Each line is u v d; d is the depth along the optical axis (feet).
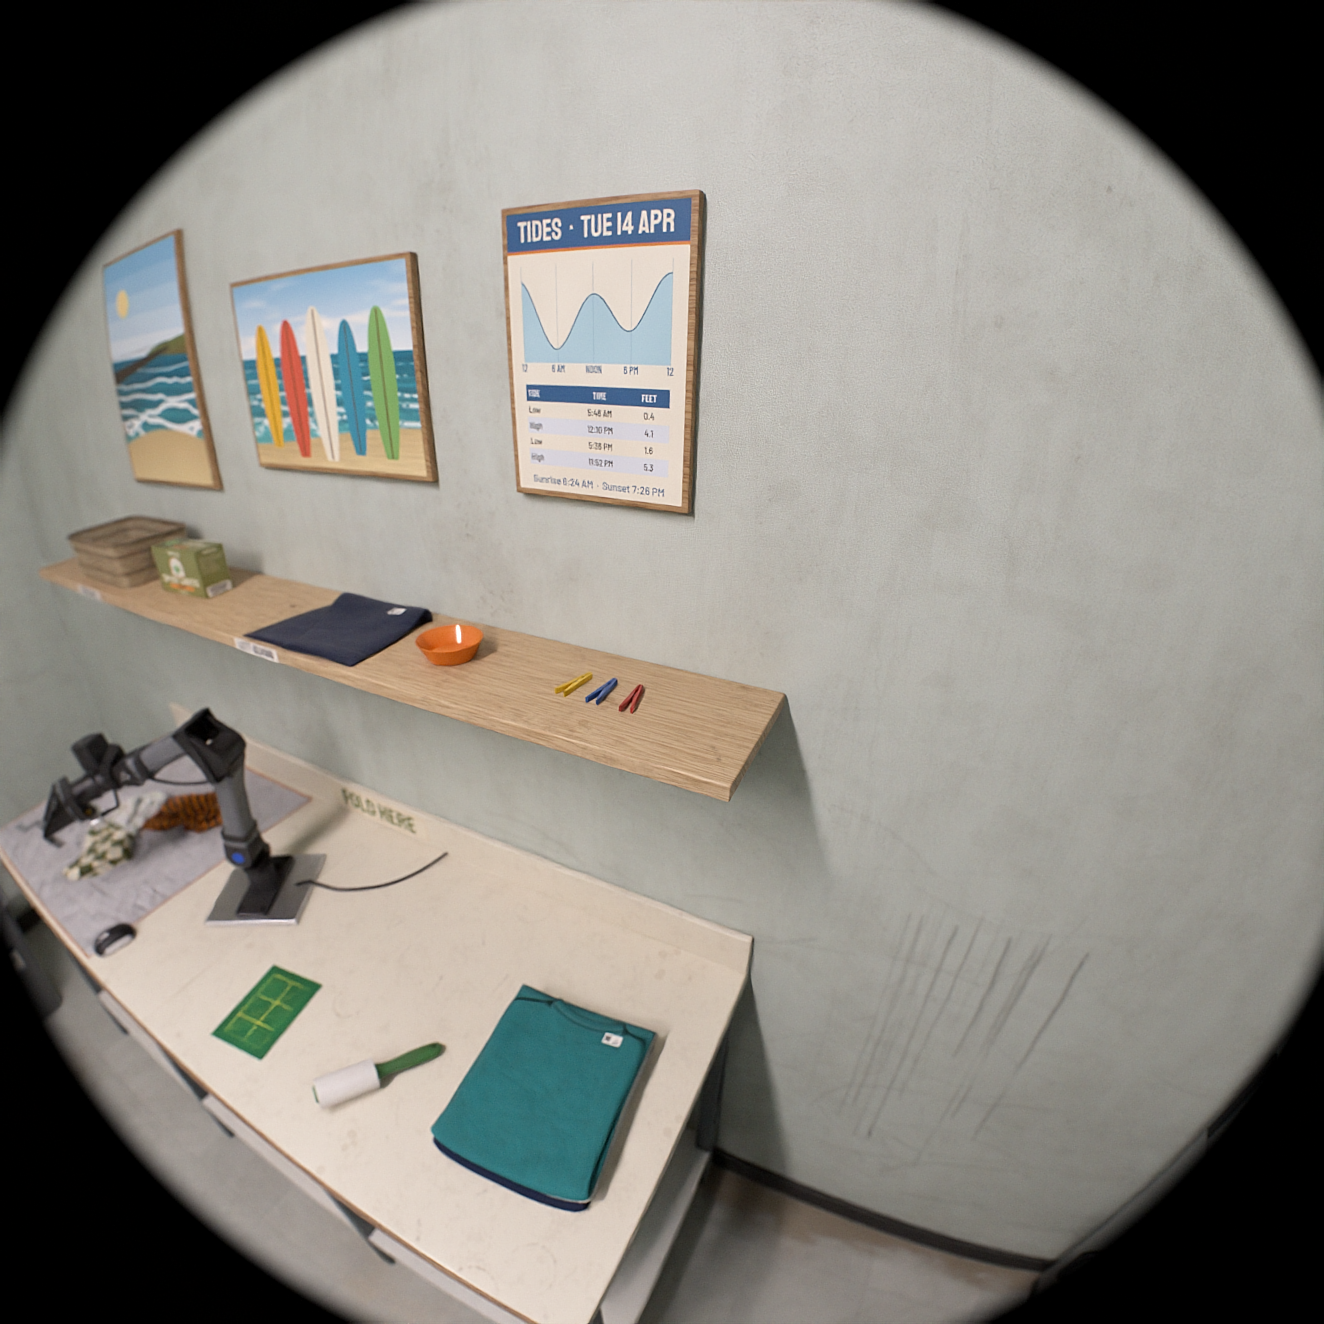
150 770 3.859
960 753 2.879
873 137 2.023
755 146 2.190
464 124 2.577
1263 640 2.140
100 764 3.811
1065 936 3.029
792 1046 4.284
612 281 2.582
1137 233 1.809
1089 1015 3.156
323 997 3.748
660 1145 3.086
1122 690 2.457
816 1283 4.520
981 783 2.895
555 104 2.394
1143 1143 3.359
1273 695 2.192
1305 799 2.264
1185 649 2.287
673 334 2.576
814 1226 4.948
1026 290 2.043
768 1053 4.431
